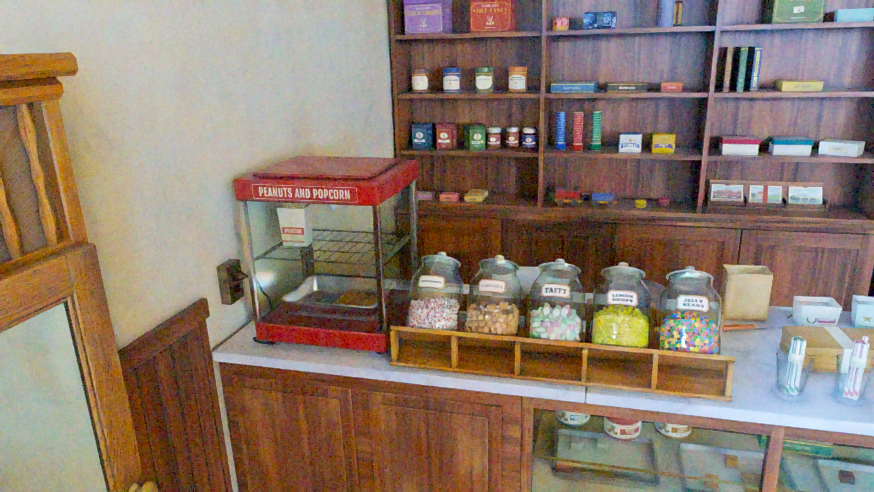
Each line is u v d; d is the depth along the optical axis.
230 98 1.867
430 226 3.299
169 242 1.642
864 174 2.930
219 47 1.801
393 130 3.272
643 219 2.997
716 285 3.025
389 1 3.039
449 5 3.119
